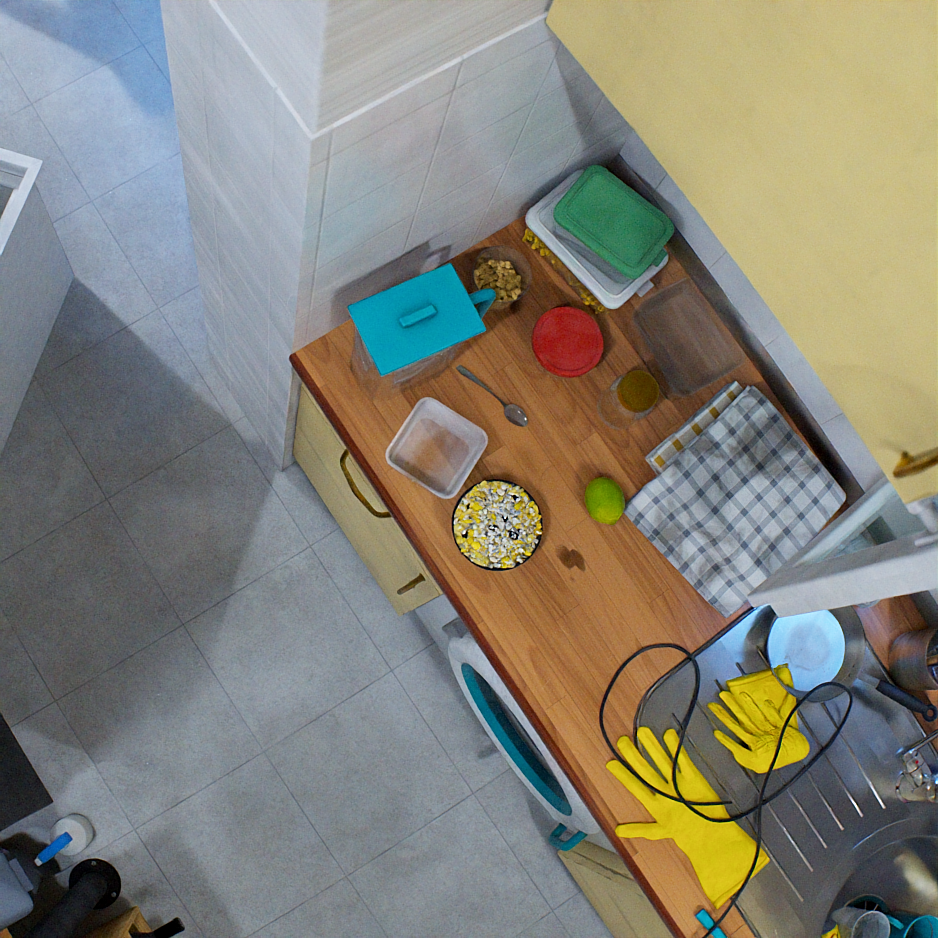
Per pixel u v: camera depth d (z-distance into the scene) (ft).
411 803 7.444
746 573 4.899
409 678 7.723
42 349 8.361
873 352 2.820
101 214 8.751
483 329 4.691
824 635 4.966
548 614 5.001
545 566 5.071
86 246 8.662
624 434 5.280
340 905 7.202
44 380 8.315
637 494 5.160
